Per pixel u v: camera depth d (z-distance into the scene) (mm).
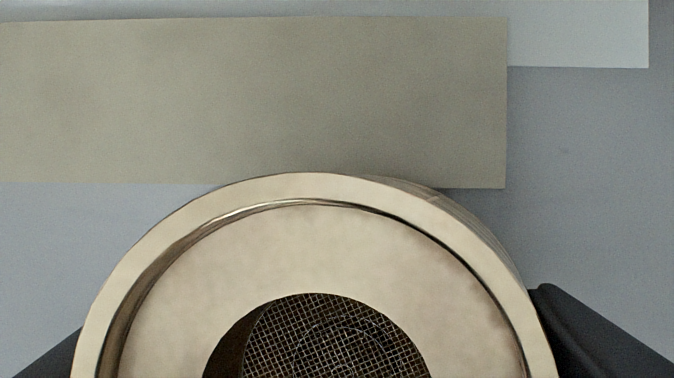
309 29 117
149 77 119
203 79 118
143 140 119
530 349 76
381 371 96
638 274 115
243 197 78
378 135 116
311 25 117
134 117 119
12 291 124
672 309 114
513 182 116
